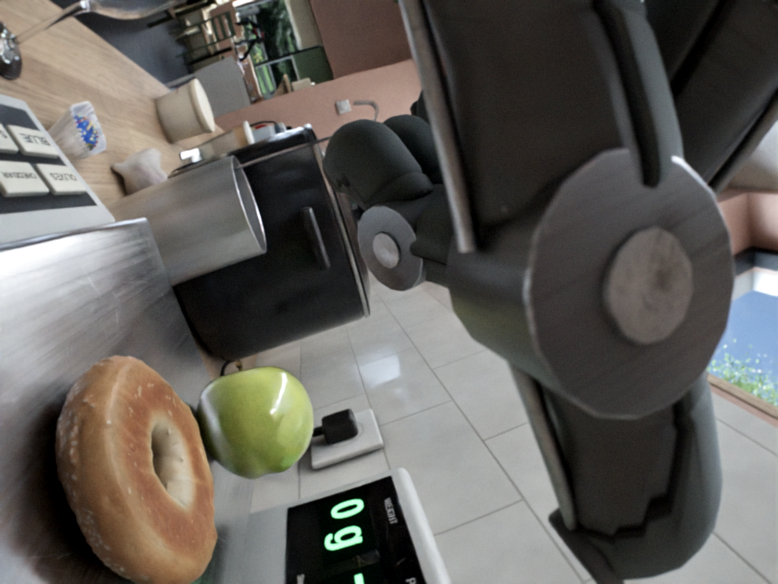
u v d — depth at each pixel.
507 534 0.314
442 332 0.753
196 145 0.937
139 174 0.460
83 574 0.107
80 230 0.181
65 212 0.212
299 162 0.544
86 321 0.165
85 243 0.181
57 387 0.132
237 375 0.235
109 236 0.209
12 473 0.097
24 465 0.103
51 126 0.329
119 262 0.213
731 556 0.214
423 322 0.827
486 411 0.490
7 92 0.264
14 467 0.098
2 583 0.076
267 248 0.535
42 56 0.324
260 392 0.228
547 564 0.274
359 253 0.583
